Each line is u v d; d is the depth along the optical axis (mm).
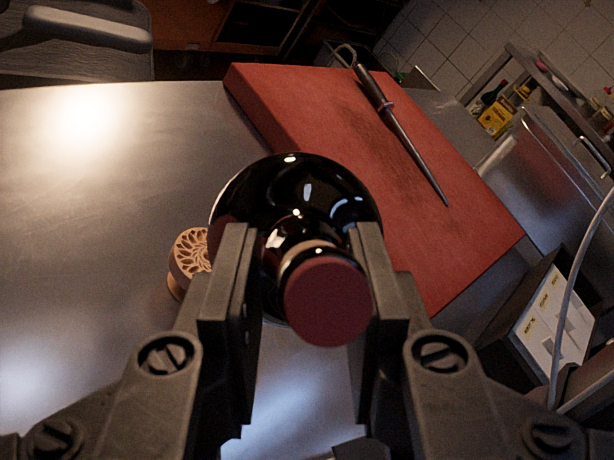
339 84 853
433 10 2556
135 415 57
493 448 52
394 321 73
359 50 2776
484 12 2347
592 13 1944
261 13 2376
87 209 452
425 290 596
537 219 987
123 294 419
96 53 1000
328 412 457
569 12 2025
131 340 395
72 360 354
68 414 62
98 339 379
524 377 555
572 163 885
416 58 2719
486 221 831
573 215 923
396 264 597
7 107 468
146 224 482
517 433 59
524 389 558
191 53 2284
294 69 794
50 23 735
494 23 2326
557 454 55
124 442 53
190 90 671
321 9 2488
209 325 73
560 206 940
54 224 420
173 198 525
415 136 891
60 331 363
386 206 671
